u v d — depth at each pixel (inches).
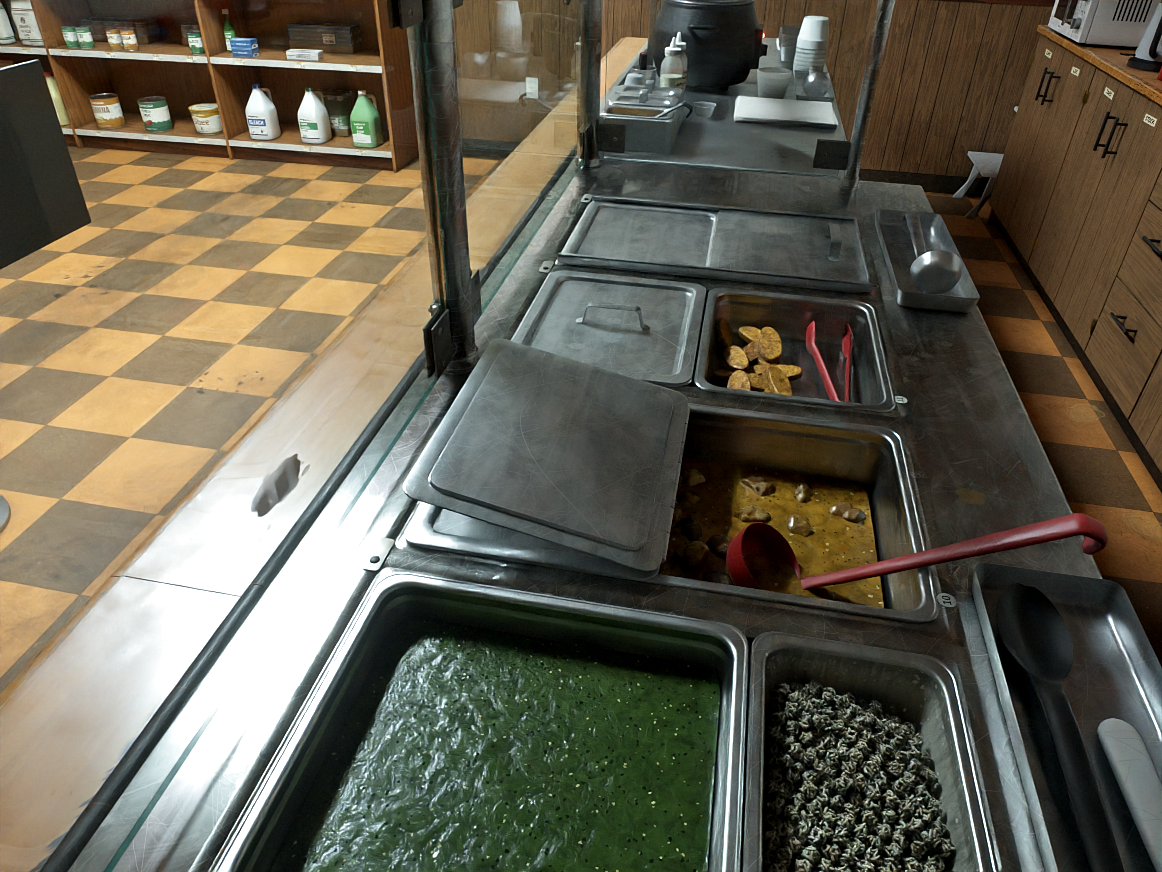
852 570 33.01
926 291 51.01
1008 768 24.33
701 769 25.82
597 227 60.63
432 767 25.69
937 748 25.98
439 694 27.98
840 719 26.89
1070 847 22.29
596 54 66.96
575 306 49.67
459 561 31.22
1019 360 117.27
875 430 38.94
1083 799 22.91
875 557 35.75
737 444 40.60
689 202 65.55
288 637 27.98
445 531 32.64
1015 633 28.11
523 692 28.12
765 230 59.50
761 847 22.20
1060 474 94.87
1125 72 107.92
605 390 38.58
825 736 26.06
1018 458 37.45
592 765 25.86
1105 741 24.50
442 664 29.04
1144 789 22.92
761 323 51.97
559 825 24.21
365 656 28.40
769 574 34.81
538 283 52.21
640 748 26.40
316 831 23.89
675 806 24.77
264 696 25.97
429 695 27.94
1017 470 36.69
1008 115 167.69
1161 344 91.91
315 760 25.29
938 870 23.08
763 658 27.51
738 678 26.80
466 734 26.70
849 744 26.15
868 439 39.17
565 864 23.25
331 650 27.57
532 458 33.35
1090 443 100.24
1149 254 97.00
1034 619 28.57
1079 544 32.66
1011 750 24.84
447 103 35.02
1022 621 28.54
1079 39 123.57
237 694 26.01
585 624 29.44
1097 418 104.97
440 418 39.27
